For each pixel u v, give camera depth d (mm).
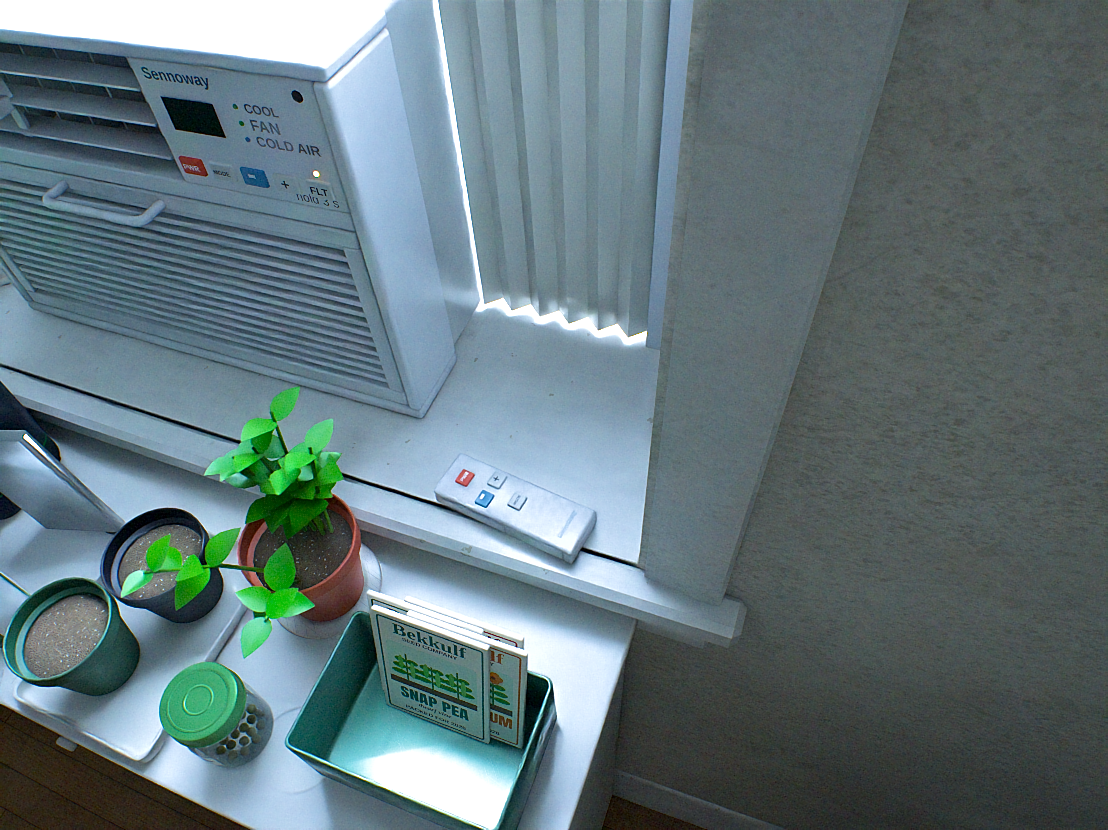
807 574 493
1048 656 467
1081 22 209
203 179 514
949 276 289
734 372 356
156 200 550
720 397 374
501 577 618
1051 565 398
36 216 636
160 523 590
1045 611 432
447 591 612
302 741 492
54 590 549
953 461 365
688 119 279
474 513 585
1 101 519
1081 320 282
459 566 626
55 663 521
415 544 605
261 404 678
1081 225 254
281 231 528
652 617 552
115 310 718
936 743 629
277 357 669
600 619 592
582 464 623
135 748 538
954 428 349
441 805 510
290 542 561
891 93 245
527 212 637
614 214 612
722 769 902
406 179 523
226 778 528
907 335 318
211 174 507
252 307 630
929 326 310
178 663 578
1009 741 579
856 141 248
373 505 607
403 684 525
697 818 1115
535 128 570
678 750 903
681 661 682
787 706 678
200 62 431
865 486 404
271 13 449
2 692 571
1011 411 329
